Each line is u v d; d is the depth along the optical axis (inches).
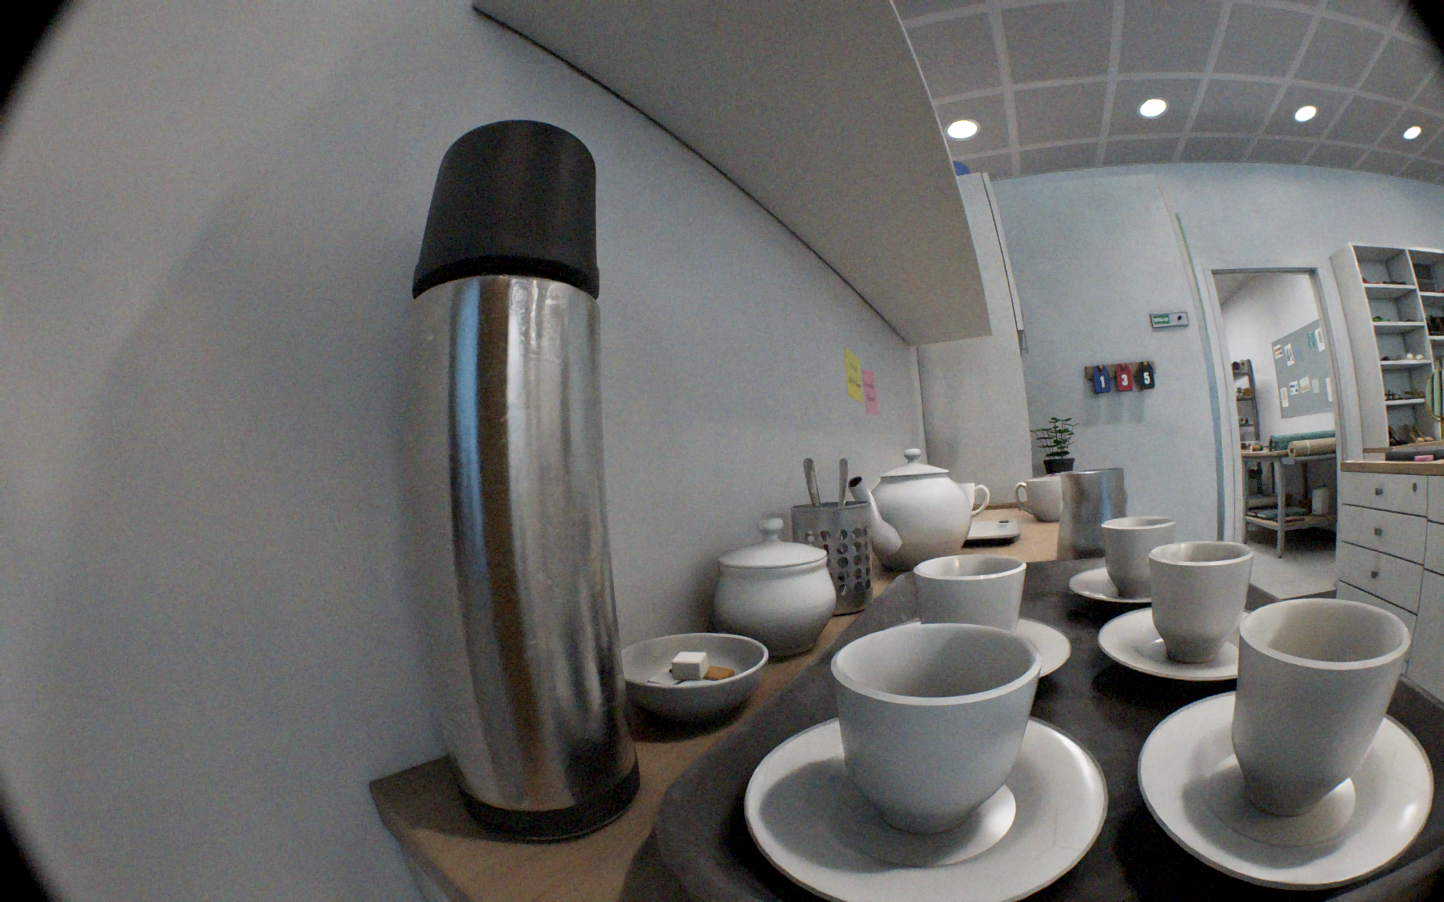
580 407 6.21
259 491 5.14
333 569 6.15
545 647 5.46
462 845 4.76
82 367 2.34
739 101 13.30
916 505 21.08
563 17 8.76
